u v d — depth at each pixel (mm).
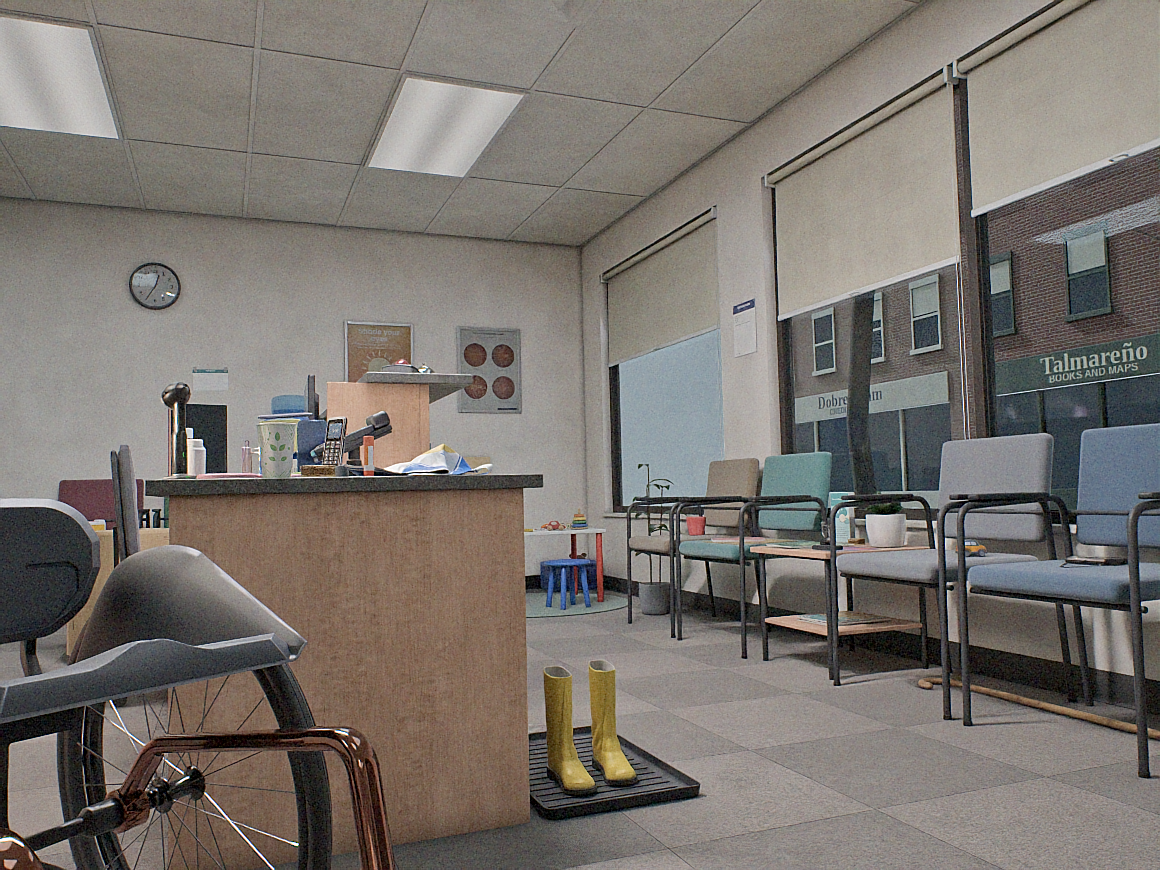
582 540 6813
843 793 2042
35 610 1155
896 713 2748
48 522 1183
